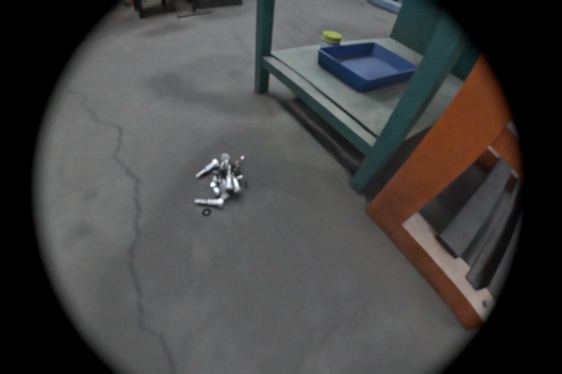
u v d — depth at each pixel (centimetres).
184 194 63.7
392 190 53.7
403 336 46.6
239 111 89.0
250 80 104.4
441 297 52.0
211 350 42.2
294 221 62.0
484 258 50.7
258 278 52.1
